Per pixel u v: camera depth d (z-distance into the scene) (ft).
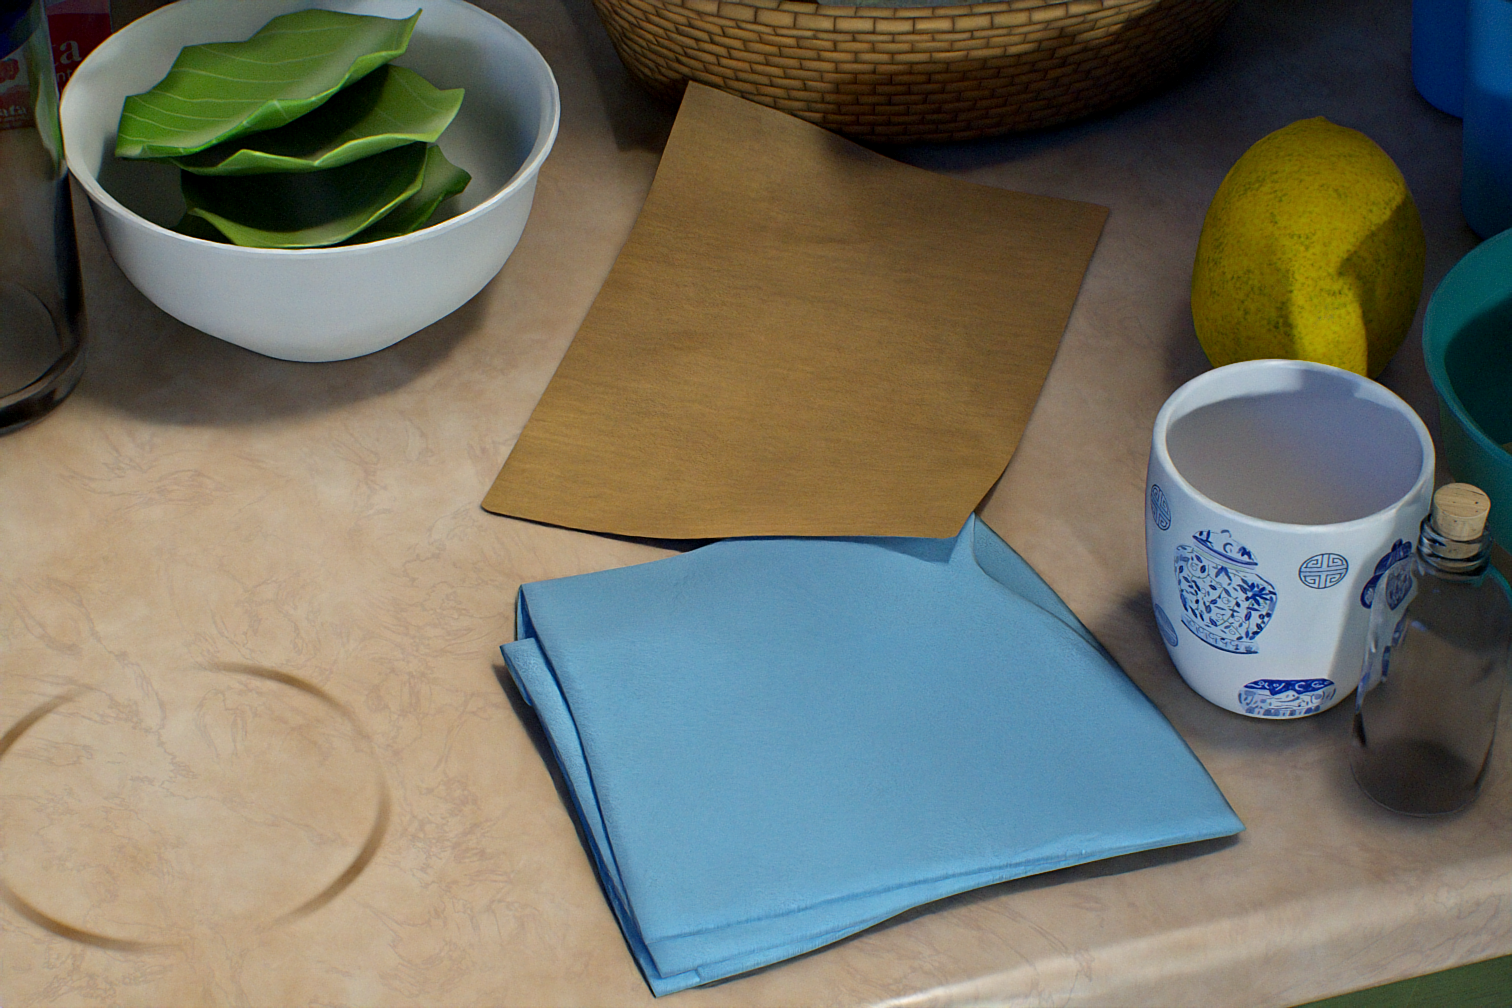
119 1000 3.484
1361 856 3.650
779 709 3.745
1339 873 3.632
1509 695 3.827
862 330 4.263
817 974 3.522
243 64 4.277
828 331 4.260
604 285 4.319
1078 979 3.539
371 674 3.824
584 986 3.506
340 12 4.325
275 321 4.035
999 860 3.587
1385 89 4.655
